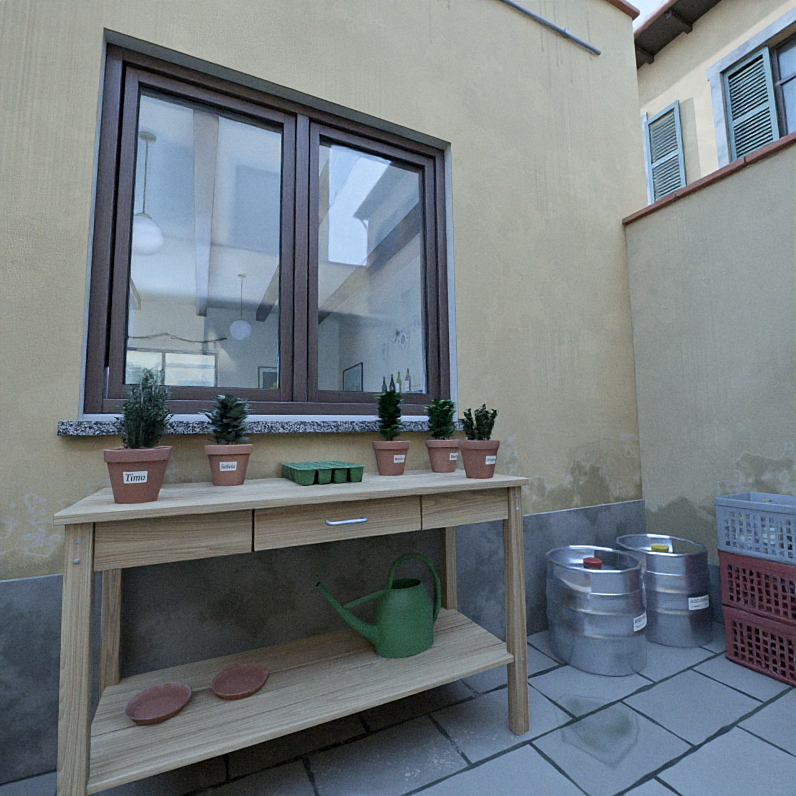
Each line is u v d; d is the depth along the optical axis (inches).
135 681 47.33
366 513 45.07
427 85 77.79
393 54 75.01
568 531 83.03
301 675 48.43
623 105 104.47
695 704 55.80
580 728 51.92
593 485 88.18
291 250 66.96
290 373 65.28
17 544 46.83
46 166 50.92
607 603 63.64
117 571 47.63
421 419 73.95
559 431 85.13
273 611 57.66
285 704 43.18
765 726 51.08
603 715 54.21
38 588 46.78
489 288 80.18
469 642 55.65
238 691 45.02
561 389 86.36
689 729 51.11
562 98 94.36
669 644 71.15
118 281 56.07
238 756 48.12
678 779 43.68
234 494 43.05
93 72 53.94
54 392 49.52
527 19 91.56
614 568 73.42
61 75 52.32
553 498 82.92
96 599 49.06
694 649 69.97
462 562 71.66
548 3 95.22
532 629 77.10
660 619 71.94
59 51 52.41
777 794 41.29
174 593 52.65
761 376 74.68
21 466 47.58
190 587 53.49
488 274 80.37
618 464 92.18
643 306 95.48
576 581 67.77
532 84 90.39
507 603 53.28
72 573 33.23
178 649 52.30
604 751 47.99
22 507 47.31
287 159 67.90
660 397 91.43
